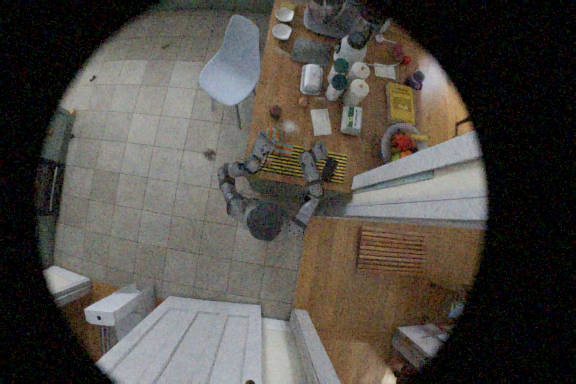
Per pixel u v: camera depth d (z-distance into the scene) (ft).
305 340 4.651
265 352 4.723
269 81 3.550
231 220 6.459
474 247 6.448
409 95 3.454
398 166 2.240
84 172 6.494
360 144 3.521
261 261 6.426
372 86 3.554
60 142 5.954
